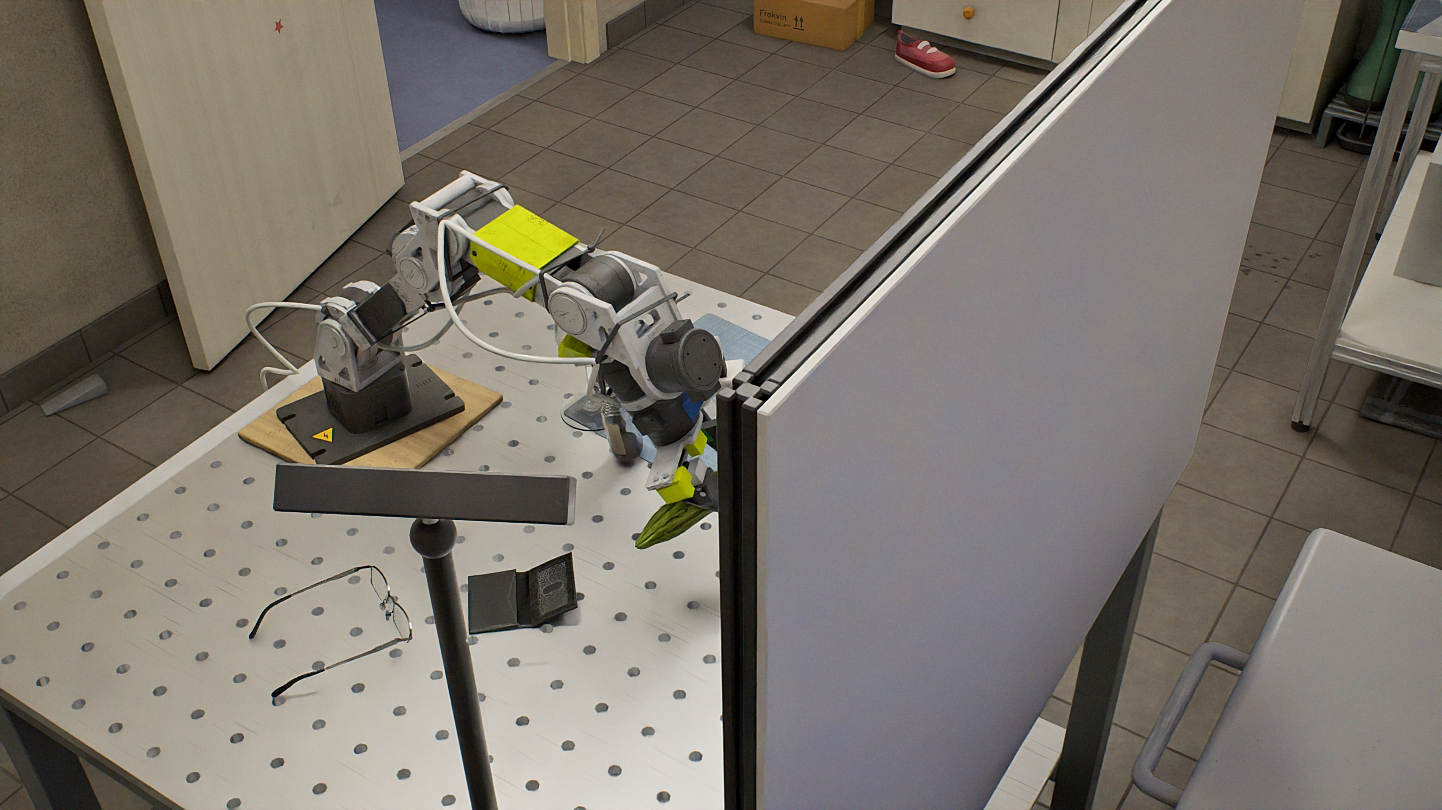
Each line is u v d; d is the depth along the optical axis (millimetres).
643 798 1247
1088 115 815
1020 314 830
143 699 1343
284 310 3171
